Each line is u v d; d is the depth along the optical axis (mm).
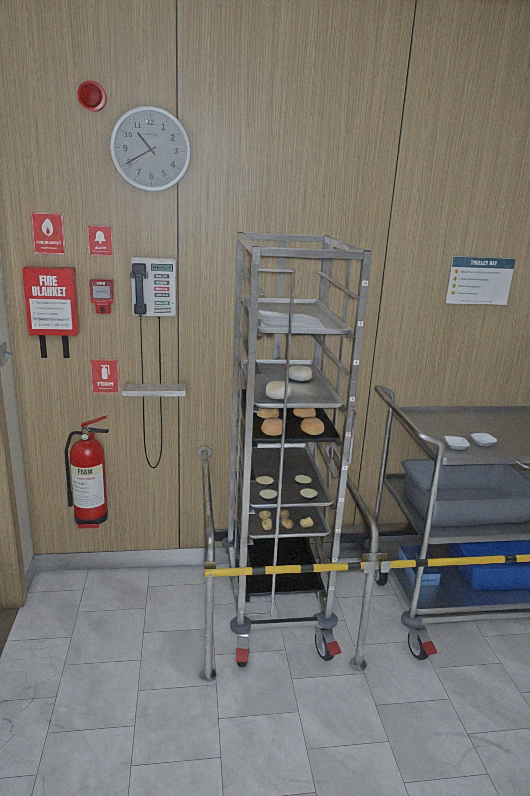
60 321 2302
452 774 1906
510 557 2189
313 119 2229
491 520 2353
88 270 2312
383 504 2915
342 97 2216
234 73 2136
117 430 2573
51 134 2123
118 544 2782
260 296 2447
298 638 2448
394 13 2139
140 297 2296
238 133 2210
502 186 2425
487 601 2437
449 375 2707
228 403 2601
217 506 2784
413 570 2514
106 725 2013
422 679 2274
